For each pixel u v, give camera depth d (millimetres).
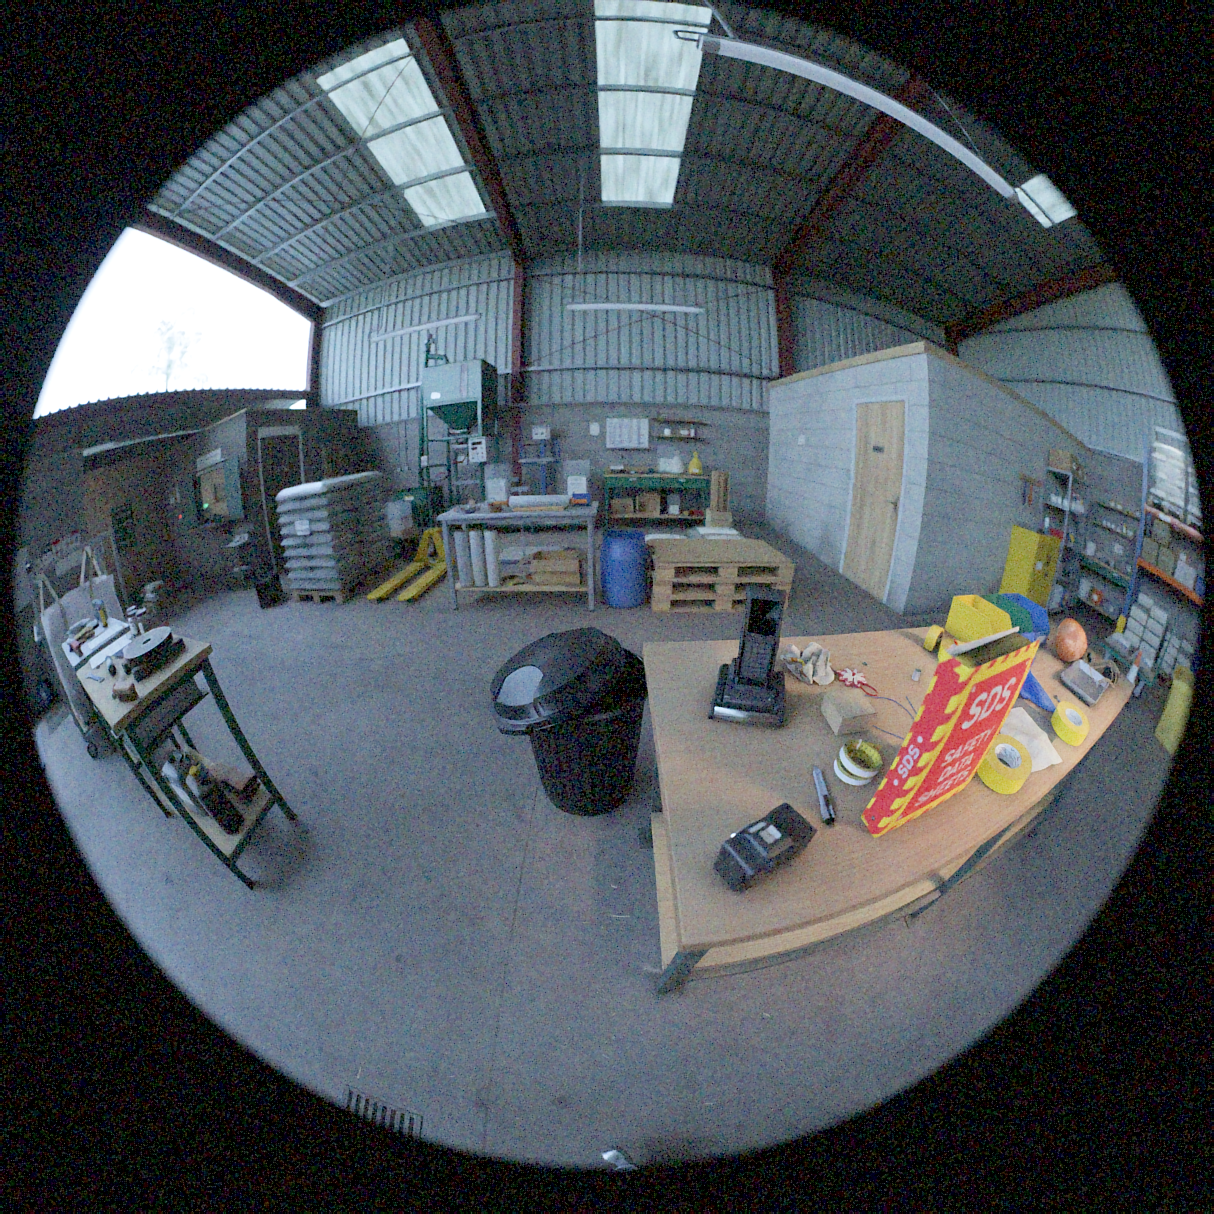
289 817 1029
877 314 5380
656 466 6443
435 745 1697
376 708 1913
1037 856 485
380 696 2026
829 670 808
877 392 3038
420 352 5965
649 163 3044
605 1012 564
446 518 2974
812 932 620
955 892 624
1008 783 341
